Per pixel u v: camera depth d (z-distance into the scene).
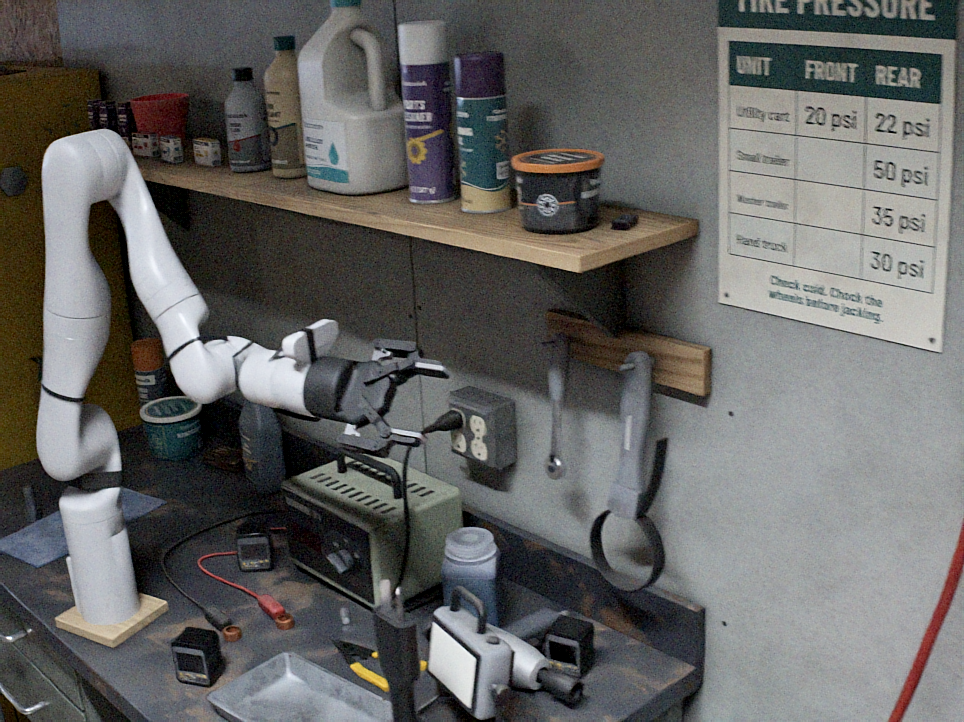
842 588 1.444
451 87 1.744
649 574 1.692
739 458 1.518
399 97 1.836
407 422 2.033
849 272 1.329
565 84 1.579
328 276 2.098
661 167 1.495
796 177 1.350
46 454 1.696
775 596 1.528
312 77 1.699
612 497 1.593
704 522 1.590
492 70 1.503
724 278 1.463
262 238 2.228
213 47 2.195
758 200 1.397
